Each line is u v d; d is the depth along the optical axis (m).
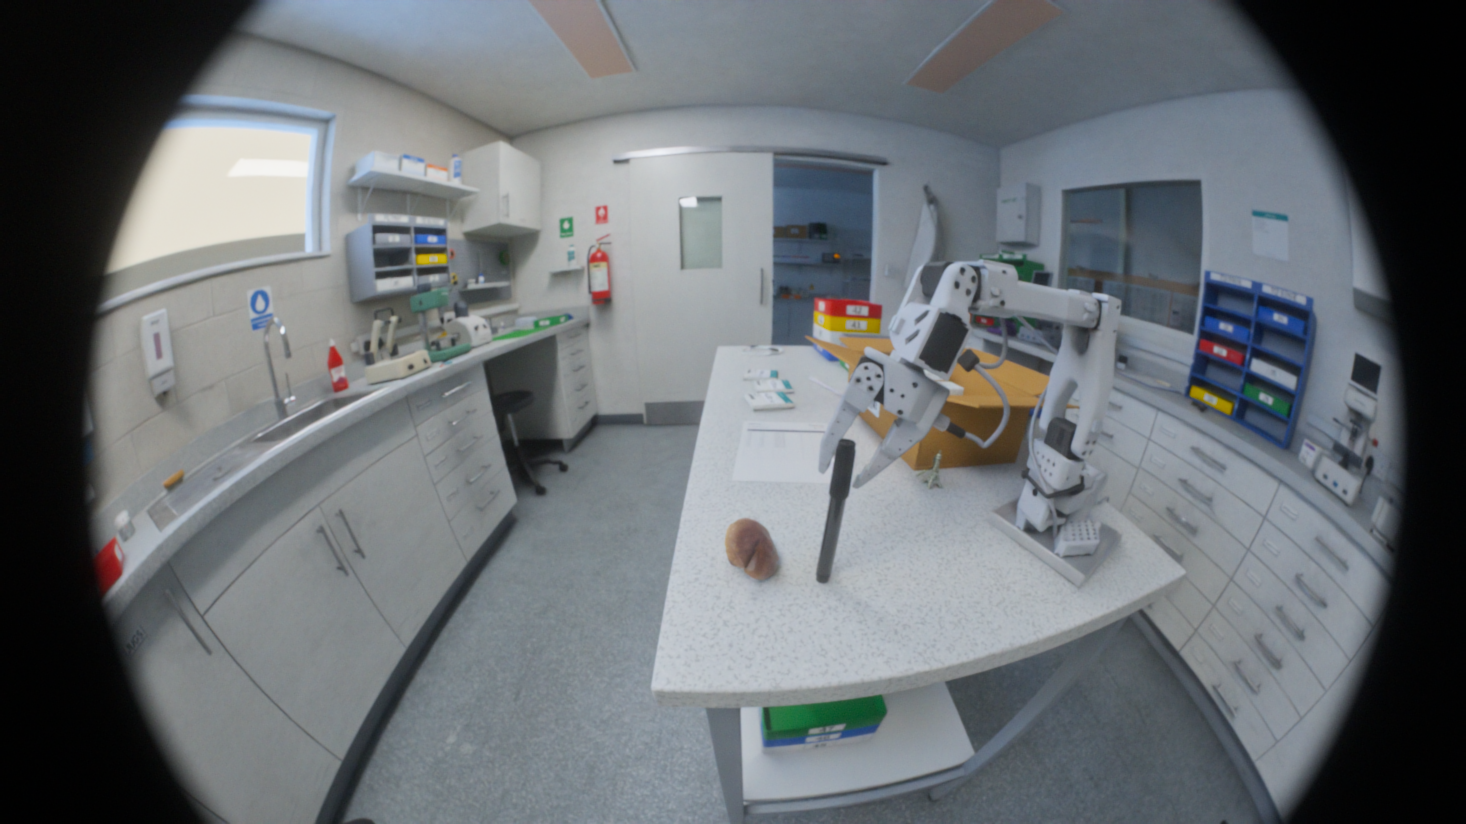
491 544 1.537
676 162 2.166
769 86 1.751
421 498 1.031
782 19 1.040
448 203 1.550
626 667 1.052
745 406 0.739
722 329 2.694
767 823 0.616
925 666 0.222
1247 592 0.404
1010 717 0.781
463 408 1.295
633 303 2.633
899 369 0.224
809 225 4.647
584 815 0.593
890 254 2.520
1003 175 2.149
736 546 0.299
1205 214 0.653
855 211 4.557
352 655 0.592
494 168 1.603
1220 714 0.351
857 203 4.506
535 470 2.271
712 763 0.773
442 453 1.162
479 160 1.562
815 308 1.271
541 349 2.190
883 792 0.524
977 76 1.209
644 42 1.184
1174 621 0.697
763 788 0.547
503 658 1.009
